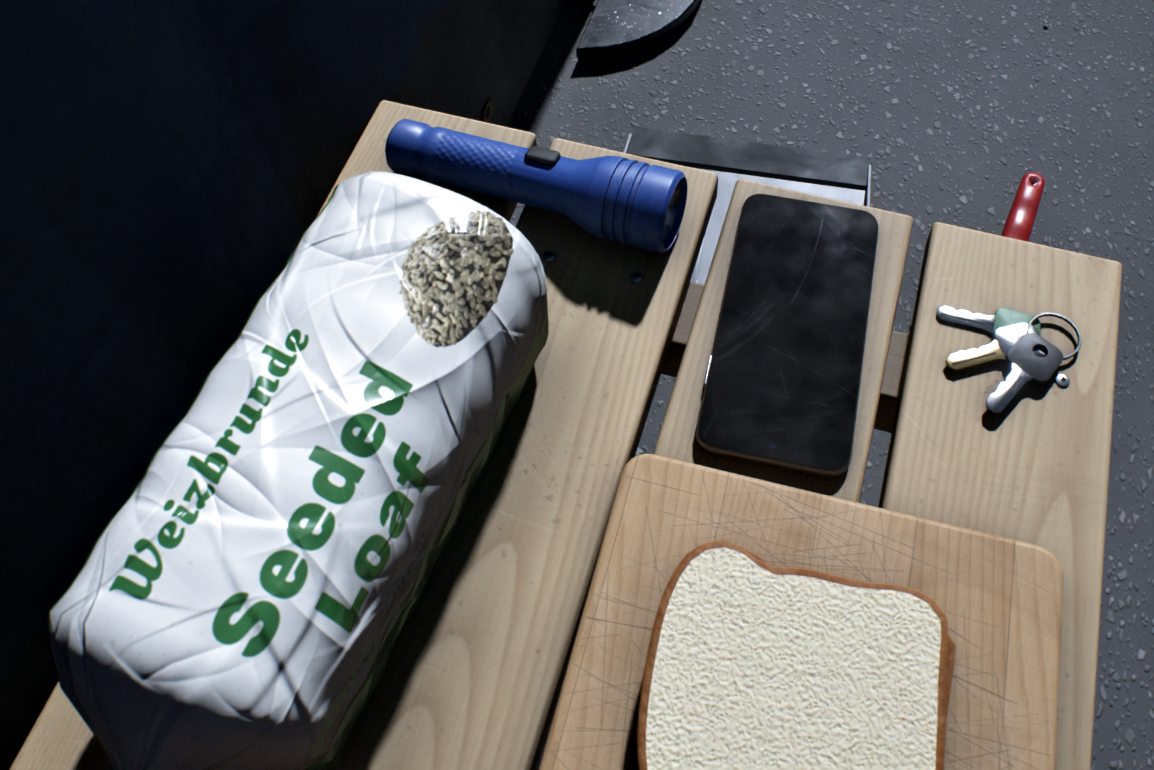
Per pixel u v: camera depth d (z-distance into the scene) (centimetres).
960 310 57.5
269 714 38.4
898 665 43.9
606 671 46.6
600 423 54.7
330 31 78.1
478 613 49.7
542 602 49.9
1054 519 51.4
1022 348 55.6
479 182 60.7
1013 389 54.4
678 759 42.3
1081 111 116.7
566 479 53.2
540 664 48.4
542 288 50.9
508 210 63.4
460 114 102.6
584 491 52.8
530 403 55.5
